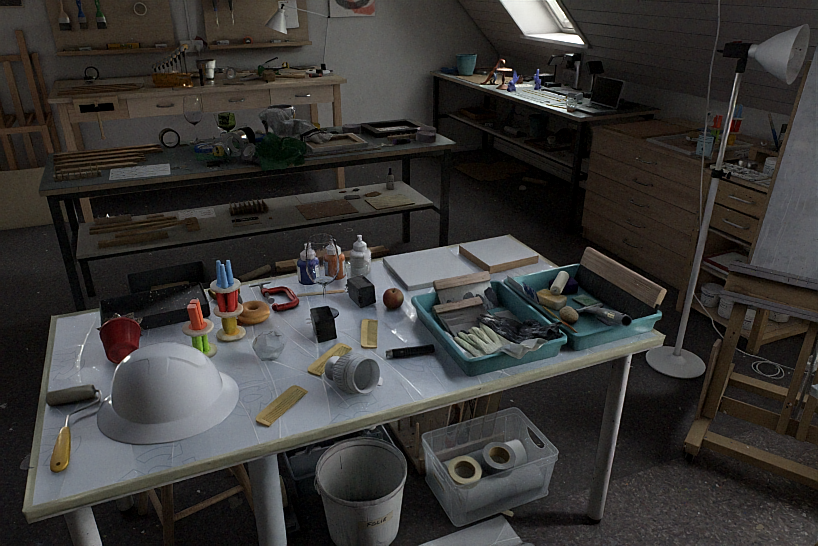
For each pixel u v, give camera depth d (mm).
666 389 2728
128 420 1377
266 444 1348
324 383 1549
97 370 1604
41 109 4622
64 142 4863
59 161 3009
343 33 5368
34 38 4523
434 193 5114
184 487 2221
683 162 3337
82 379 1569
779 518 2090
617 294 1867
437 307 1806
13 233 4362
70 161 3009
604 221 3998
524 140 4898
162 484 1280
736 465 2311
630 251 3873
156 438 1355
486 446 2179
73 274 2893
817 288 2128
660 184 3511
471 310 1815
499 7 5112
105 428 1386
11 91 4526
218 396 1454
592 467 2303
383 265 2165
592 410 2600
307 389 1528
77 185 2733
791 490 2201
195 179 2947
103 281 3688
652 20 3680
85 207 4389
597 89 4197
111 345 1583
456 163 5899
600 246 4129
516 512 2114
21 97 4635
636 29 3887
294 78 4750
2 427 2517
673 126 3877
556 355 1652
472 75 5492
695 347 3029
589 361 1651
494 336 1692
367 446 2087
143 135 5065
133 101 4243
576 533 2035
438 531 2044
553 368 1606
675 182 3410
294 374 1585
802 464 2316
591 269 1959
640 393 2703
